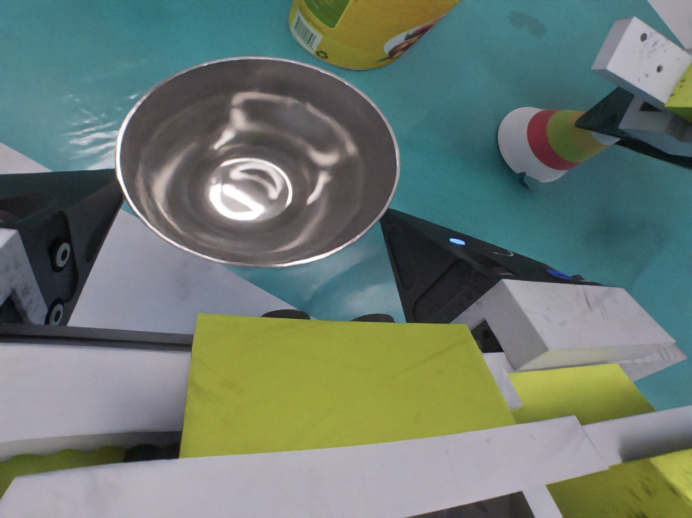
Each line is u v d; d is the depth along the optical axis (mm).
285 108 133
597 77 284
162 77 183
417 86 229
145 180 104
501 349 72
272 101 128
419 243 105
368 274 223
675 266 322
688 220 329
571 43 275
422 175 232
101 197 77
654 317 315
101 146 175
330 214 144
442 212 237
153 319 186
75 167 171
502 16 252
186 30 185
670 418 53
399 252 116
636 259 303
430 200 234
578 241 277
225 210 195
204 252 98
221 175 194
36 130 165
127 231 181
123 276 181
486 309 75
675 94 112
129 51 177
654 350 76
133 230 182
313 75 106
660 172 313
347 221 123
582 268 280
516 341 65
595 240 284
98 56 172
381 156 118
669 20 319
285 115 140
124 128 88
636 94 114
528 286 74
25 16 162
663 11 316
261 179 200
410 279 106
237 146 182
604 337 67
